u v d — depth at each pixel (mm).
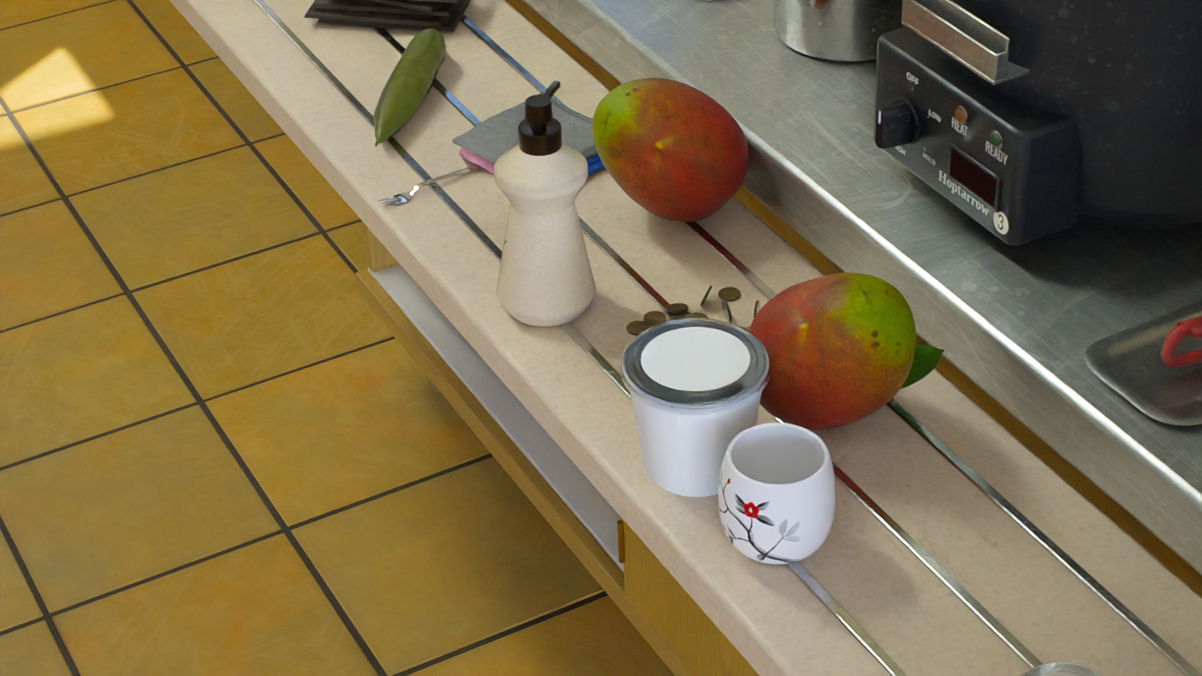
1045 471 1441
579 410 1515
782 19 1794
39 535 2721
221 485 2788
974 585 1353
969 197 1537
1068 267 1526
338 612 2587
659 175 1634
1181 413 1381
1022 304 1492
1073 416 1408
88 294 3159
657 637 2274
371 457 2824
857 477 1444
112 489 2790
